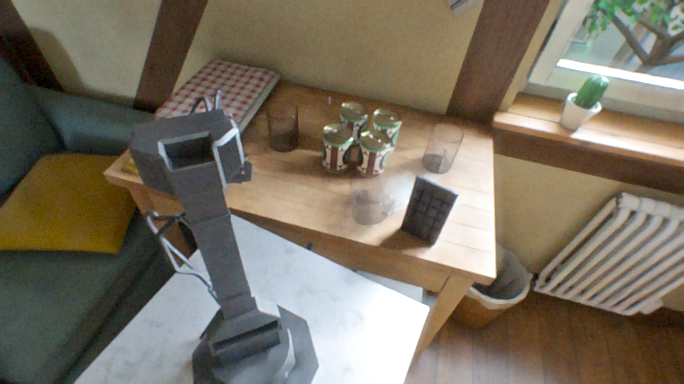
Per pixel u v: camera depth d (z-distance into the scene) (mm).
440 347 1467
